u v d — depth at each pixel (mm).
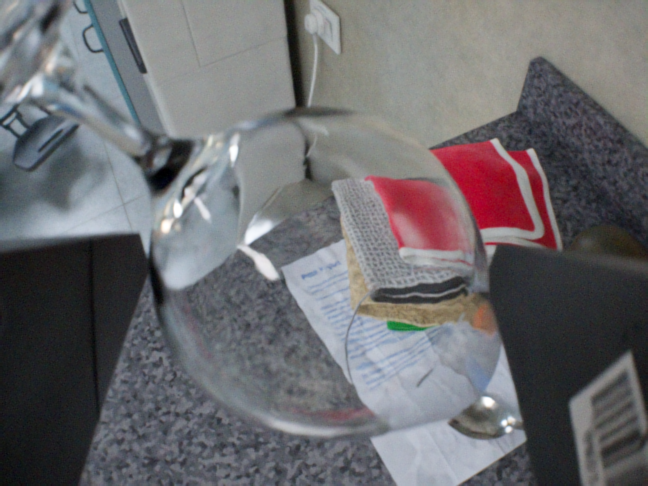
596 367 61
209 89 1131
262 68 1156
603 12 412
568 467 66
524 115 563
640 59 399
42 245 65
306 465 378
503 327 98
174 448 390
